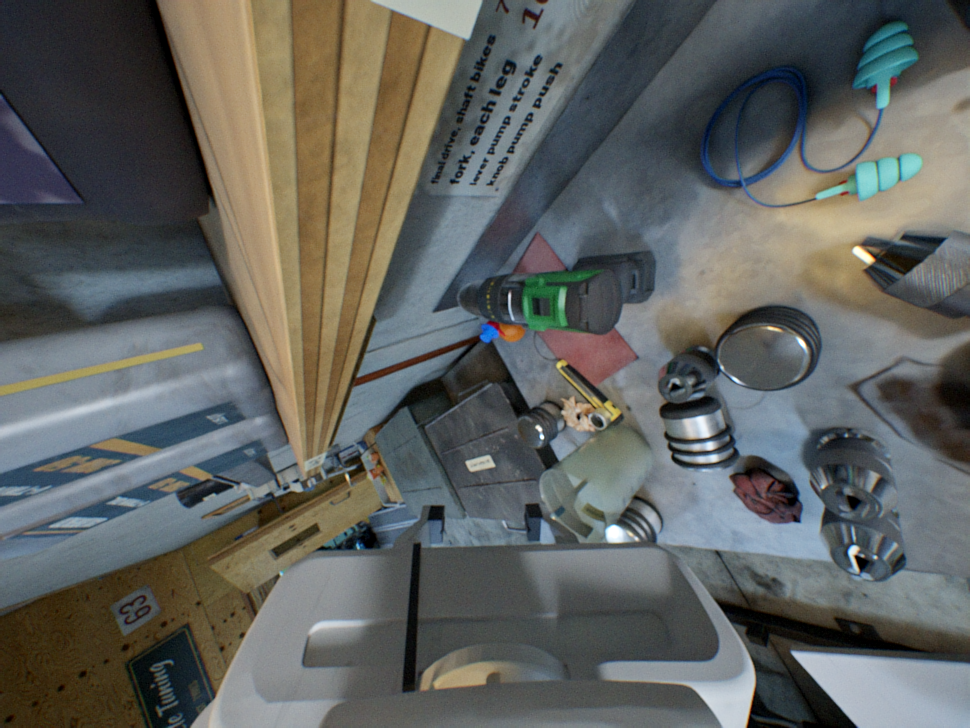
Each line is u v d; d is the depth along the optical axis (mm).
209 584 3096
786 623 1265
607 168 408
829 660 377
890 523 282
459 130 279
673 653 113
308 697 99
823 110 265
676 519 505
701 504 464
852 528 281
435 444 1172
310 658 112
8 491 151
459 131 280
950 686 304
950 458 275
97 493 214
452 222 408
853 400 309
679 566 148
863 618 1096
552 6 223
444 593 135
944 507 287
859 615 1102
